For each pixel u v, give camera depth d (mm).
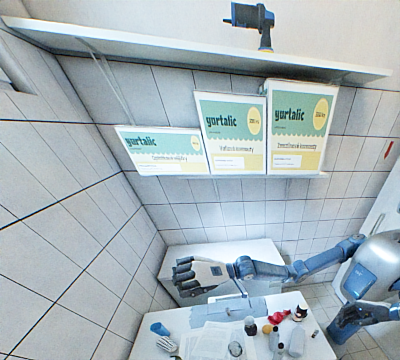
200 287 483
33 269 491
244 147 923
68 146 690
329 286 2533
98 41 617
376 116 1107
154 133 807
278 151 971
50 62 682
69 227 627
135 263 996
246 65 779
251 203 1384
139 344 814
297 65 751
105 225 812
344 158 1266
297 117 872
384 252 664
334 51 860
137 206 1144
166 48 647
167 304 1311
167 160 895
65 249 596
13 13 578
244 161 973
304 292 2419
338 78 898
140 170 904
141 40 614
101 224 788
